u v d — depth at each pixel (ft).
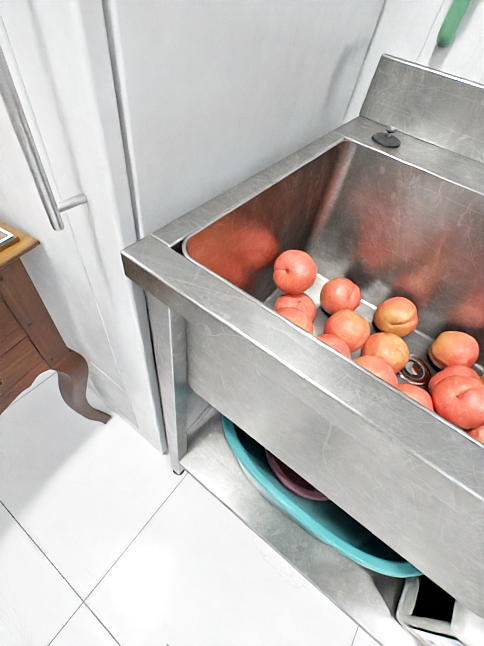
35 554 2.787
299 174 1.593
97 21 0.719
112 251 1.230
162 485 3.250
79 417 3.555
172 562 2.880
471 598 1.279
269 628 2.696
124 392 2.600
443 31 1.658
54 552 2.813
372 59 1.981
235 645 2.605
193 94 1.045
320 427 1.183
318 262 2.498
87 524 2.968
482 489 0.703
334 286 2.135
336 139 1.833
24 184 1.356
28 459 3.233
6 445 3.284
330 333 1.997
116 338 1.862
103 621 2.588
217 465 2.914
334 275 2.478
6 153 1.283
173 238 1.092
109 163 0.942
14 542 2.818
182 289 0.952
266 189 1.388
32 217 1.527
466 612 1.871
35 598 2.618
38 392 3.666
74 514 3.002
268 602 2.799
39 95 0.922
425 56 1.832
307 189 1.799
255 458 2.979
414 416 0.793
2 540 2.816
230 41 1.049
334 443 1.192
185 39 0.913
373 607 2.436
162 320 1.270
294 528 2.689
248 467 2.262
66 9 0.684
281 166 1.532
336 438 1.161
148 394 2.178
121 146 0.944
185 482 3.296
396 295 2.262
